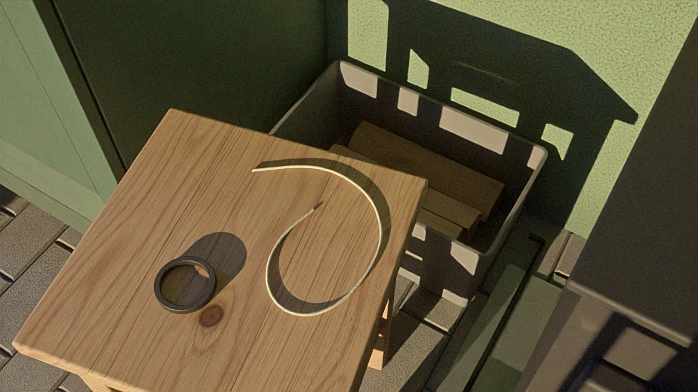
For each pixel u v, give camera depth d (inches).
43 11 26.32
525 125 44.43
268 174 30.07
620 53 36.76
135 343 25.64
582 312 17.39
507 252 48.65
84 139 33.02
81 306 26.52
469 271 41.79
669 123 18.65
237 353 25.38
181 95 36.39
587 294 15.90
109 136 33.18
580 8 36.12
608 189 44.50
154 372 24.99
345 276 27.18
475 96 45.00
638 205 17.14
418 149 49.45
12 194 51.84
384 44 46.15
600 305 16.77
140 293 26.82
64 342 25.68
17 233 49.84
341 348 25.47
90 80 30.03
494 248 39.73
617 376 18.09
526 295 46.58
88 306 26.52
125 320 26.17
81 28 28.26
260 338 25.71
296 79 47.24
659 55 35.59
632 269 16.11
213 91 38.89
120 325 26.05
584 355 18.83
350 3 45.11
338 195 29.41
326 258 27.65
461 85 44.98
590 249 16.43
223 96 40.05
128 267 27.48
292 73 46.33
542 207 49.37
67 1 27.02
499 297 46.51
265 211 28.96
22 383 43.49
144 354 25.39
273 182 29.82
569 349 19.03
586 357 18.85
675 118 18.76
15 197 51.69
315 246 27.97
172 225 28.60
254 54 41.00
